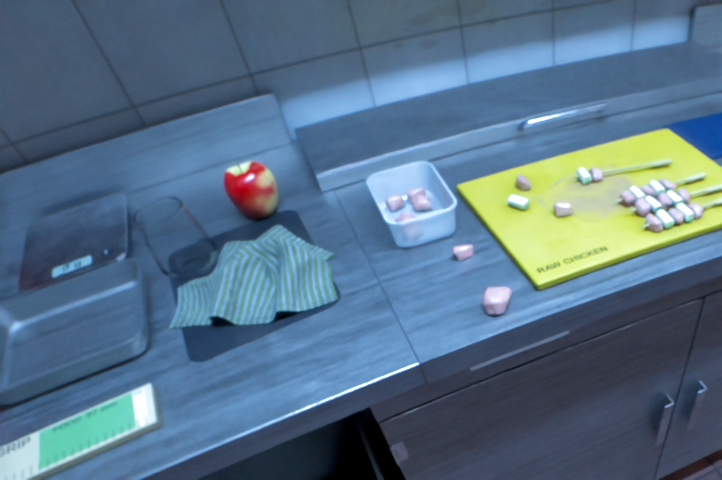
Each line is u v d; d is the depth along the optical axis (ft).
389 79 3.083
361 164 2.714
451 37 3.054
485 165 2.851
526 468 3.421
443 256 2.422
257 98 2.772
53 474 1.808
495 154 2.915
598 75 3.271
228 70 2.650
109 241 2.465
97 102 2.465
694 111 3.223
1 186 2.464
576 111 2.938
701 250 2.450
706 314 3.026
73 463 1.821
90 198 2.720
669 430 4.005
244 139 2.899
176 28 2.403
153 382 2.040
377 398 2.107
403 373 2.072
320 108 3.026
